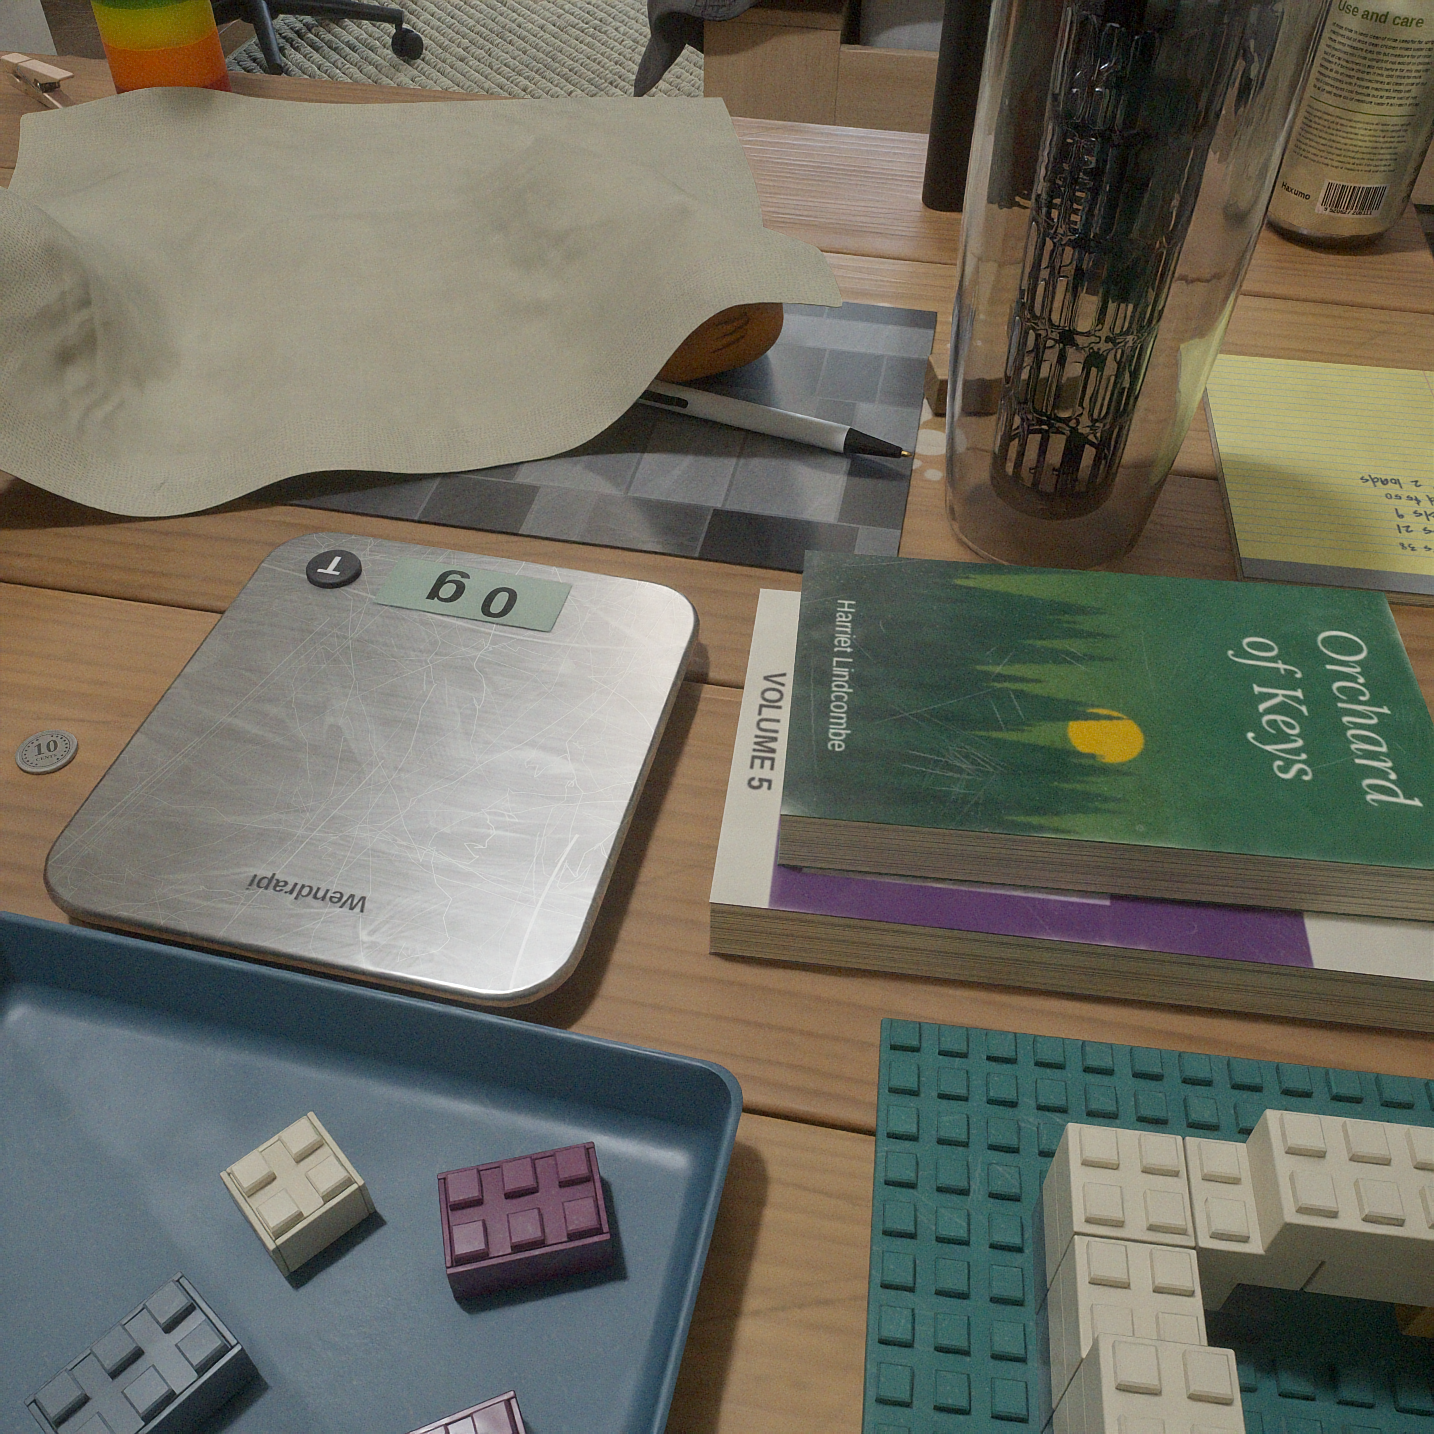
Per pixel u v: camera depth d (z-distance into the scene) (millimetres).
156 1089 334
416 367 556
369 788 383
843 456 528
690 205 507
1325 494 507
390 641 426
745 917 354
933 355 550
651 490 511
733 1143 298
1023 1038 345
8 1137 325
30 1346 291
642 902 379
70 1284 300
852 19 1992
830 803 347
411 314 575
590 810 379
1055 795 350
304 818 375
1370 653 389
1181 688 378
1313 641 393
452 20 2926
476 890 359
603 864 365
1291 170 640
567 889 359
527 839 371
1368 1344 294
